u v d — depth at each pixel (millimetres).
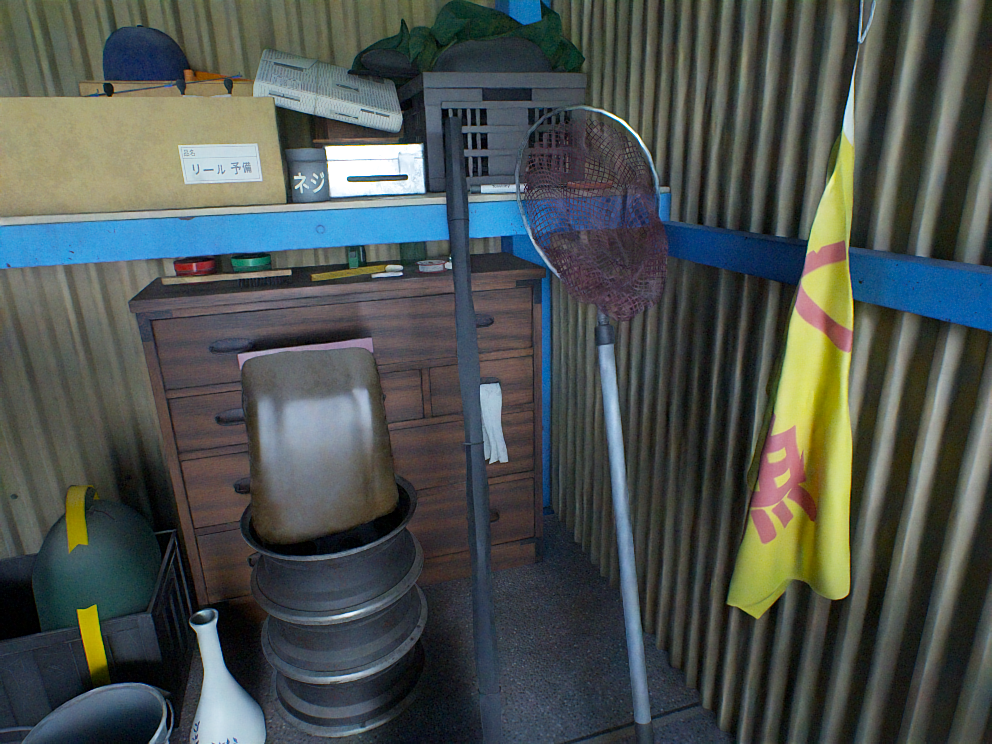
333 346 1323
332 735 1391
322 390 1289
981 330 756
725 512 1270
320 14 1703
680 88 1241
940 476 829
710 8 1141
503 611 1760
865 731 982
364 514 1363
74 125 994
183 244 1063
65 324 1762
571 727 1396
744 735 1300
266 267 1629
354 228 1136
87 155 1011
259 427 1253
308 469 1286
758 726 1272
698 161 1225
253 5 1668
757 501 904
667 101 1302
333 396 1294
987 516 776
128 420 1870
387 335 1609
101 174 1024
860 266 834
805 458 900
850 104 752
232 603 1703
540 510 1908
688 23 1203
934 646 852
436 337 1649
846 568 859
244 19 1671
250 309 1491
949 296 723
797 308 821
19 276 1696
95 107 995
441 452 1754
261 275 1517
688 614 1479
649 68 1339
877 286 813
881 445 891
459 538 1856
